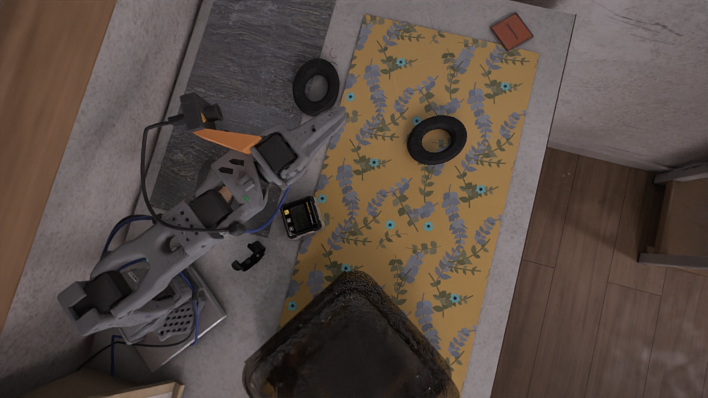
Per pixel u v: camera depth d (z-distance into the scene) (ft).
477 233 2.048
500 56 2.149
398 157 2.112
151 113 2.165
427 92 2.145
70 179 1.740
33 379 1.823
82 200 1.838
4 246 0.330
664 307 4.451
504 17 2.181
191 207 1.245
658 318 4.441
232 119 2.184
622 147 4.231
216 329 2.063
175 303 1.693
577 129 4.077
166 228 1.260
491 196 2.066
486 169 2.083
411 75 2.160
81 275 1.956
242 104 2.191
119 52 1.830
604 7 2.284
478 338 1.998
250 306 2.068
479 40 2.165
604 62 2.810
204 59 2.231
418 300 2.024
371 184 2.103
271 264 2.088
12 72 0.301
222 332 2.060
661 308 4.451
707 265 3.552
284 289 2.070
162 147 2.189
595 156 4.602
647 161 4.415
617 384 4.383
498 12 2.186
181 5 2.182
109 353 2.075
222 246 2.111
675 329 4.420
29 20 0.304
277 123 2.169
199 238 1.223
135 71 1.963
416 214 2.074
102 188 1.945
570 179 4.659
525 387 4.424
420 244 2.055
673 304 4.450
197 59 2.233
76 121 1.692
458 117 2.122
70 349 2.013
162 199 2.151
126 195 2.135
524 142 2.099
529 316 4.507
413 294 2.029
